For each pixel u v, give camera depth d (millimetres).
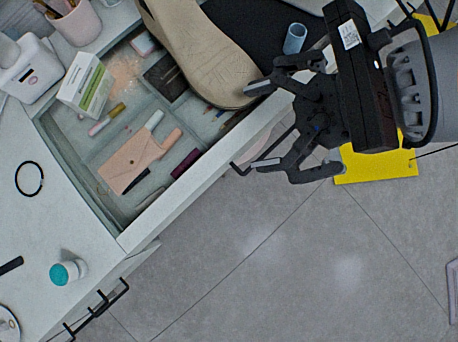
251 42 477
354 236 1176
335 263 1161
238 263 1164
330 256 1165
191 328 1124
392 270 1151
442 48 174
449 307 1108
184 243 1176
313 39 479
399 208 1191
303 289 1146
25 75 386
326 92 269
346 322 1121
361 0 499
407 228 1177
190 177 448
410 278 1144
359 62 171
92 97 419
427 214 1185
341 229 1181
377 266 1156
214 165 450
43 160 453
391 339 1102
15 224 437
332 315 1128
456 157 1224
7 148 457
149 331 1121
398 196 1199
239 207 1196
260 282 1152
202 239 1178
